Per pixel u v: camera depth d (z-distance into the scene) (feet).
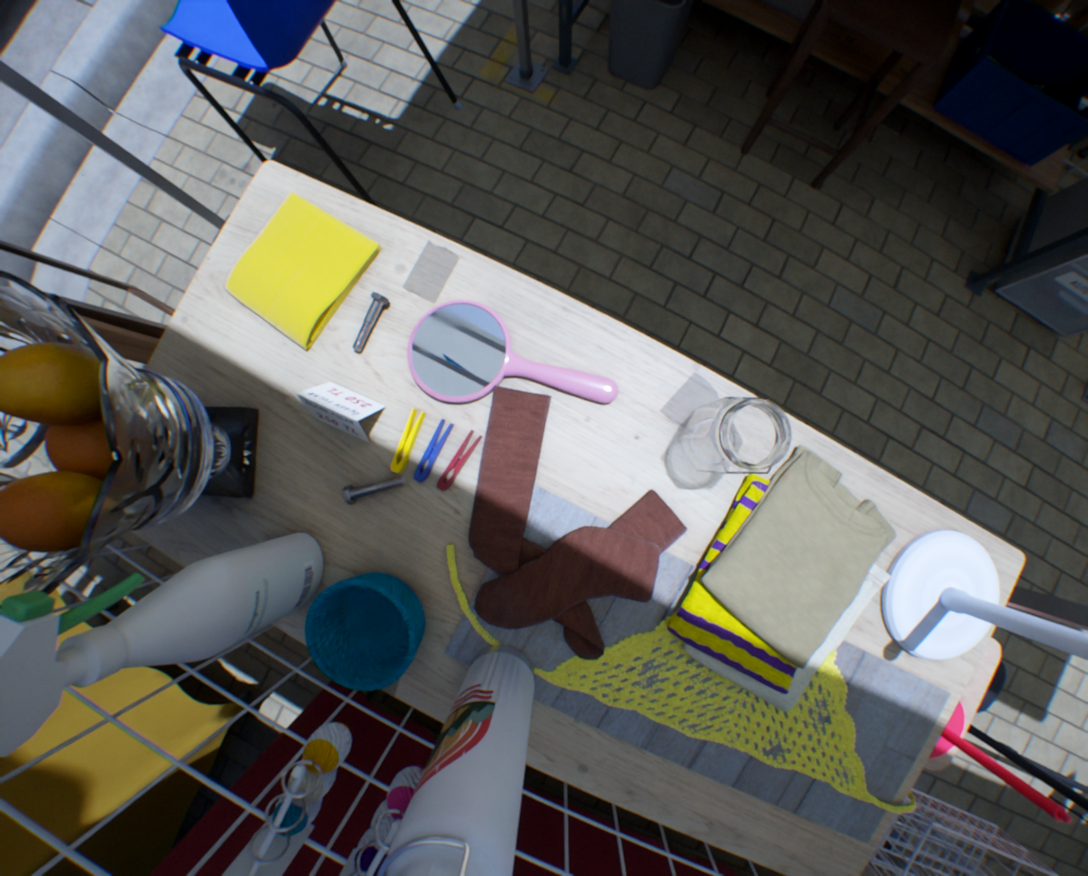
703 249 3.852
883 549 1.280
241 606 0.905
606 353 1.319
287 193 1.340
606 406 1.312
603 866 2.551
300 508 1.296
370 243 1.300
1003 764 3.649
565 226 3.862
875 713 1.263
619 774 1.264
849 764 1.255
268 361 1.315
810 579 1.184
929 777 3.645
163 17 3.857
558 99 3.913
